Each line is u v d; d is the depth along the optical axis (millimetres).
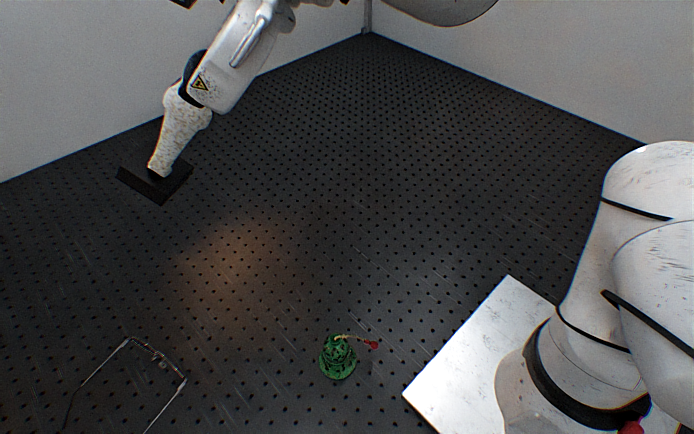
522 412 483
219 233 788
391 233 784
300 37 1276
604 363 366
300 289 696
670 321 249
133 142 1001
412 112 1085
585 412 418
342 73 1243
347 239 774
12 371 600
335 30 1365
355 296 686
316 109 1100
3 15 754
